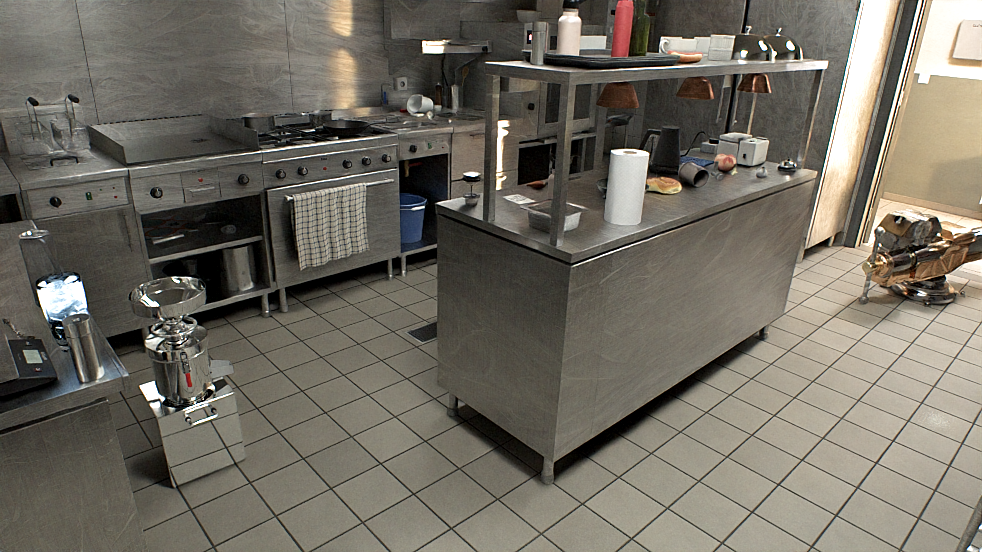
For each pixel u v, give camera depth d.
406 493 2.135
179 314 1.936
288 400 2.622
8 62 2.772
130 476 2.160
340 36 3.835
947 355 3.128
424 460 2.297
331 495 2.114
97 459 1.151
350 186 3.300
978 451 2.404
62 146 2.905
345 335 3.162
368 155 3.410
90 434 1.128
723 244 2.454
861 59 3.806
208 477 2.172
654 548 1.936
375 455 2.314
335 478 2.192
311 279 3.442
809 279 4.024
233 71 3.471
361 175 3.394
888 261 3.544
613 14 4.346
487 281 2.113
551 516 2.054
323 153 3.202
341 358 2.952
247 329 3.189
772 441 2.449
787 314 3.529
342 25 3.820
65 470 1.117
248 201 3.210
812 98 2.813
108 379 1.124
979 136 5.292
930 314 3.577
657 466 2.298
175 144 3.070
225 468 2.219
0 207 2.904
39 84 2.880
